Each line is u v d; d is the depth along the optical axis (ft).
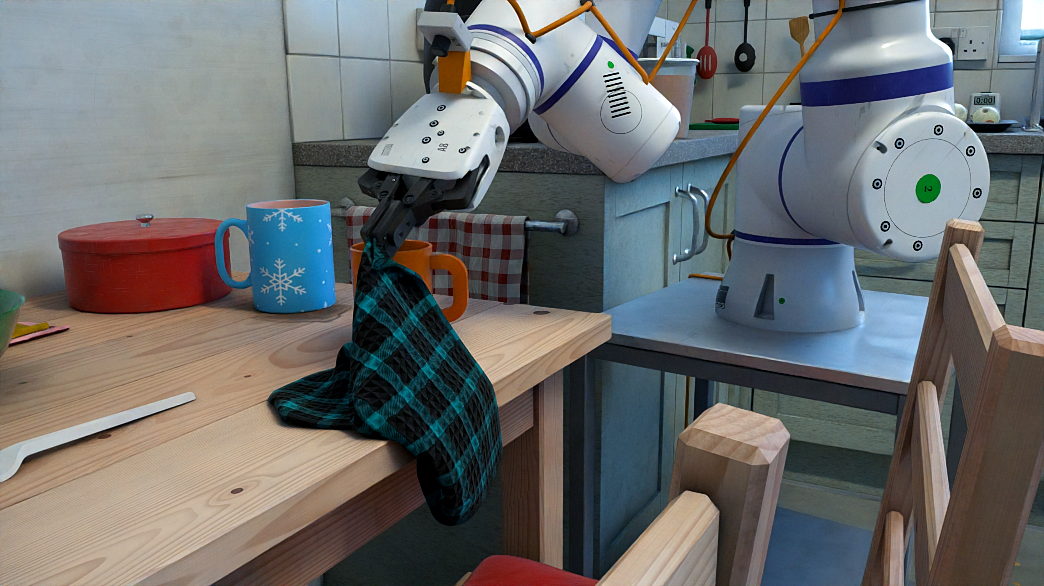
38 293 3.609
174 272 3.221
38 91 3.516
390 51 5.530
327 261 3.223
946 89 2.811
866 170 2.771
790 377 3.137
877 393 2.958
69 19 3.602
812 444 7.028
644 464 5.199
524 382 2.542
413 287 2.263
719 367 3.301
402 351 2.089
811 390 3.099
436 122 2.399
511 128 2.598
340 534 2.097
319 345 2.744
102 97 3.782
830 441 6.736
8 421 2.085
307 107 4.908
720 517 0.786
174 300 3.239
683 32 8.496
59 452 1.894
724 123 6.938
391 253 2.266
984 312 1.435
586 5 2.632
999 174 5.809
